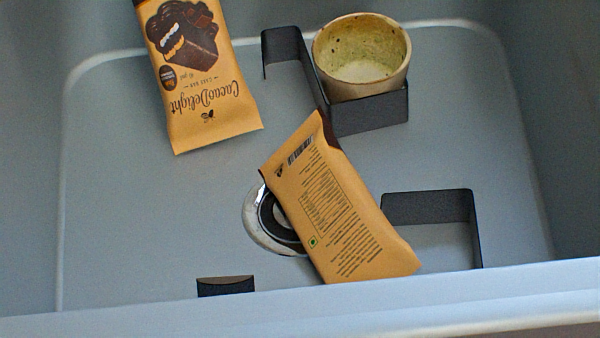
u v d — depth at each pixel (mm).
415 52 1204
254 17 1207
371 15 1152
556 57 1009
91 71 1212
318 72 1123
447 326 687
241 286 992
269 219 1095
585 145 943
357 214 1029
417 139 1140
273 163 1117
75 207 1115
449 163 1122
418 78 1184
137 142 1156
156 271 1070
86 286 1065
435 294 701
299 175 1077
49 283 1048
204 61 1127
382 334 686
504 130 1141
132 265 1075
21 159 1007
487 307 692
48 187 1090
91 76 1208
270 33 1176
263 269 1065
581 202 966
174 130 1137
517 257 1058
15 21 1046
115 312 705
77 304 1054
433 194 1055
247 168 1131
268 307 702
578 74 948
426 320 689
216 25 1126
